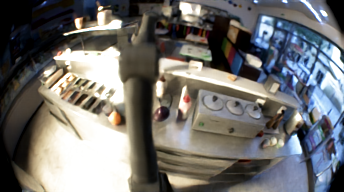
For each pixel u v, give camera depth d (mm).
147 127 296
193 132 742
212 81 835
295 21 1832
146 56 245
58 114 927
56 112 917
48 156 892
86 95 862
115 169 1193
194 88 916
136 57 239
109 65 913
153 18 464
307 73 10350
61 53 979
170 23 4577
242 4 4716
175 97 965
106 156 1292
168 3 5644
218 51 3616
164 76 897
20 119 719
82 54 956
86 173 1017
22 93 803
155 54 248
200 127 725
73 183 823
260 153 637
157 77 274
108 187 984
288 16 2130
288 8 1902
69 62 956
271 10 3163
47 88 795
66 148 1153
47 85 757
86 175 996
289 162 1310
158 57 255
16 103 607
